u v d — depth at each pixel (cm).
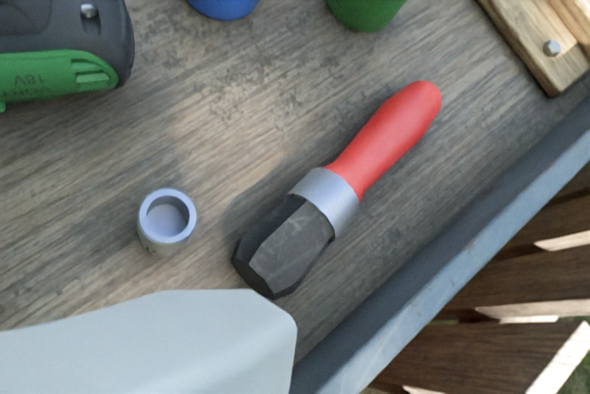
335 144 30.0
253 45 29.9
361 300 28.1
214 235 26.3
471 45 35.5
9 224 23.4
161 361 7.4
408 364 49.4
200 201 26.6
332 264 28.1
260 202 27.6
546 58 35.8
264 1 30.9
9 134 24.4
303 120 29.7
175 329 8.6
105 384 6.6
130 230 25.1
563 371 34.7
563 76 35.9
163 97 27.3
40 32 20.3
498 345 41.1
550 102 36.6
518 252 58.4
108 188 25.2
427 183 31.5
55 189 24.4
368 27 32.0
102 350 7.3
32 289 23.1
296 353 26.2
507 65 36.1
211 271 25.8
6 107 24.6
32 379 6.4
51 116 25.2
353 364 20.8
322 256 28.0
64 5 20.4
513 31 35.7
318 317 27.1
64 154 24.9
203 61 28.6
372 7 30.2
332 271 28.0
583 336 36.0
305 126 29.7
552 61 35.9
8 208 23.6
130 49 23.1
